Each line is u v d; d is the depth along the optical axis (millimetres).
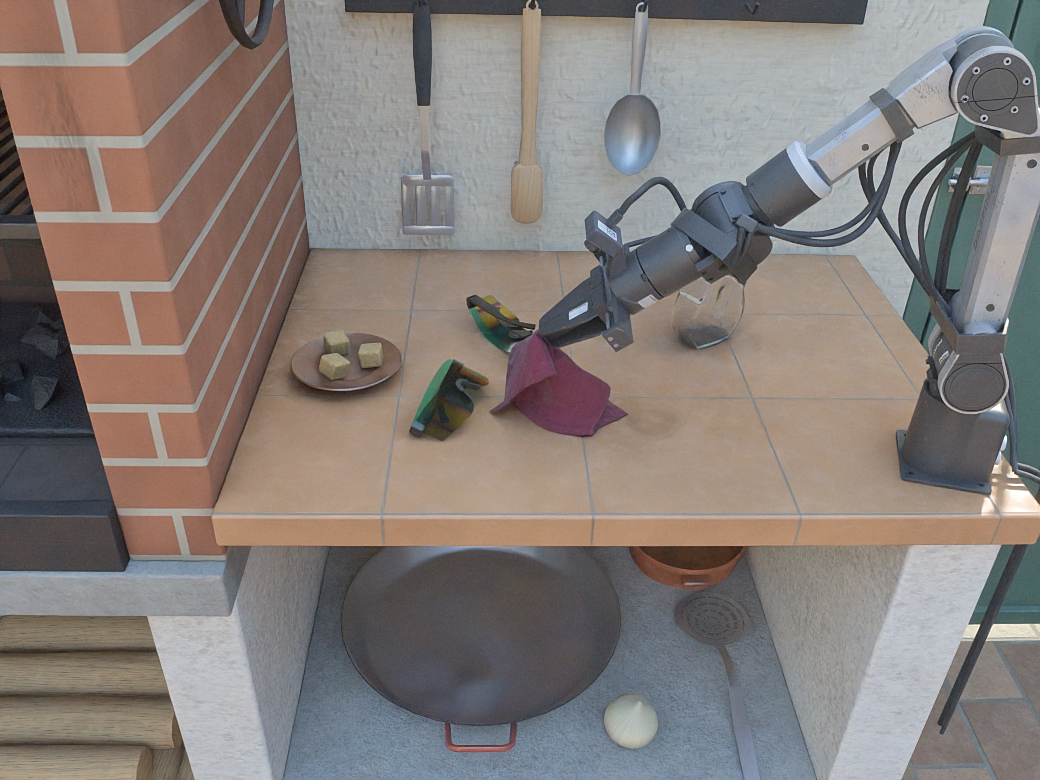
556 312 989
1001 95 751
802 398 1097
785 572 1389
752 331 1226
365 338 1154
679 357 1166
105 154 719
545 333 978
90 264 770
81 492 999
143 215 748
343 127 1315
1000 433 932
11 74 683
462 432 1023
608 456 994
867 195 998
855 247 1440
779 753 1273
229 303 965
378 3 1197
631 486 954
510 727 1299
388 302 1266
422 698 1331
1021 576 1877
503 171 1358
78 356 819
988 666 1893
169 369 829
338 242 1413
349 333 1160
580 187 1375
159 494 908
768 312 1271
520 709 1320
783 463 992
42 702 1488
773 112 1320
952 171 1375
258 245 1086
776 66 1284
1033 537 945
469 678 1363
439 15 1235
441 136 1327
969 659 1134
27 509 907
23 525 906
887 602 1033
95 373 829
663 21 1247
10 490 999
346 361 1081
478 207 1388
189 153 829
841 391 1111
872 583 1074
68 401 1116
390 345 1140
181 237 810
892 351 1193
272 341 1162
